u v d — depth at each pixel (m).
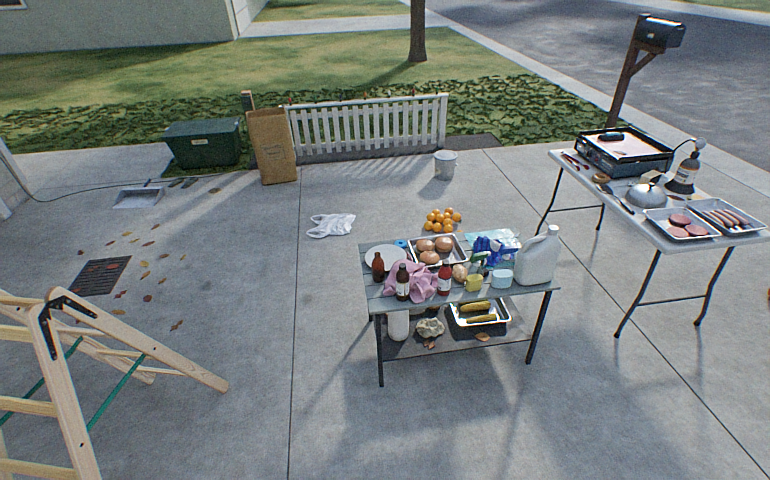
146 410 2.119
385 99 4.392
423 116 4.587
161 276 3.009
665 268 2.920
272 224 3.545
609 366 2.258
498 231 2.295
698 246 1.953
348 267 3.032
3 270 3.122
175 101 6.626
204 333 2.541
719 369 2.222
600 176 2.509
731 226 2.033
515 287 1.916
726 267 2.910
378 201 3.817
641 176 2.412
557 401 2.094
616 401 2.085
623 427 1.972
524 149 4.695
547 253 1.813
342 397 2.149
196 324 2.605
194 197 3.983
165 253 3.242
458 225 3.449
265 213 3.699
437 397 2.133
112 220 3.675
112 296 2.845
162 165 4.620
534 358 2.316
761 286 2.741
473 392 2.151
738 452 1.861
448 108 5.991
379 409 2.086
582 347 2.370
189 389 2.215
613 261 3.001
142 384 2.250
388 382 2.215
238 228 3.508
